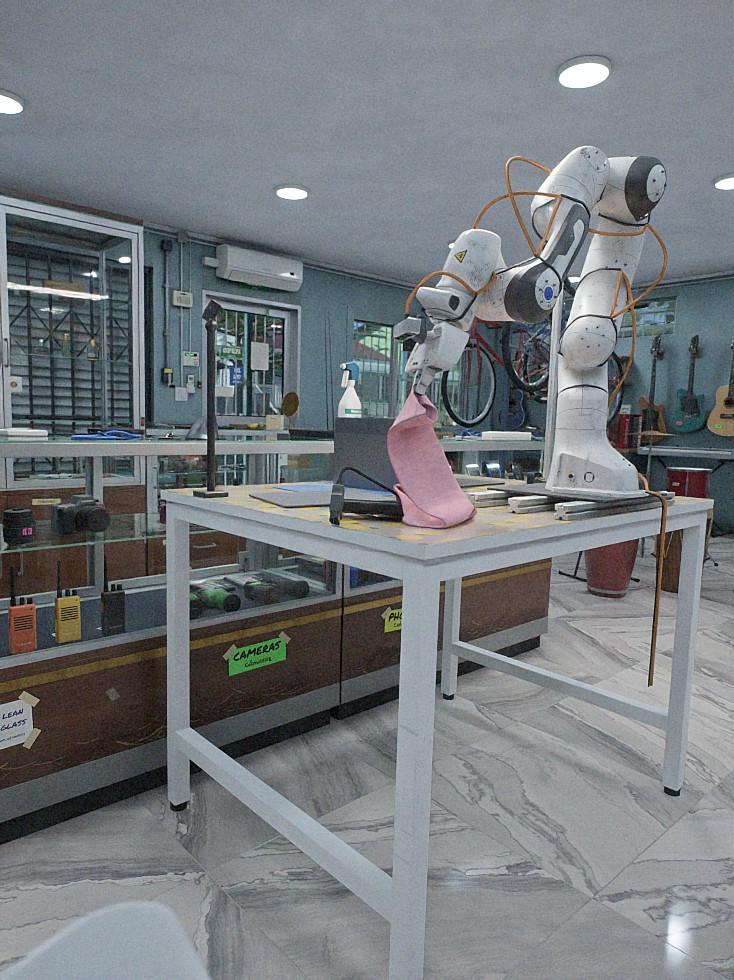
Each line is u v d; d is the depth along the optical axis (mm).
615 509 1403
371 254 6262
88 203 4977
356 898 1401
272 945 1270
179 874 1459
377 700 2345
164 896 1391
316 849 1239
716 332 6638
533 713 2328
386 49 2812
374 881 1137
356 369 2209
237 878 1452
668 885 1467
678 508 1597
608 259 1412
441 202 4736
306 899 1394
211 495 1486
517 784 1863
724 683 2653
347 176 4283
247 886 1428
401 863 1069
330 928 1316
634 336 1412
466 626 2606
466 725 2220
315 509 1341
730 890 1457
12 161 4184
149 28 2707
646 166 1287
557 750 2066
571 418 1468
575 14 2538
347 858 1195
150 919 260
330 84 3117
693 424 6737
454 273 1187
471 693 2485
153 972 257
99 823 1633
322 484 1845
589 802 1784
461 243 1191
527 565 2850
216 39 2772
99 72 3066
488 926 1333
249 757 1971
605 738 2154
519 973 1220
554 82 3043
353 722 2219
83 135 3764
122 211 5150
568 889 1446
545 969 1231
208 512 1471
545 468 2065
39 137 3808
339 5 2523
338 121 3500
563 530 1244
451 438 3133
